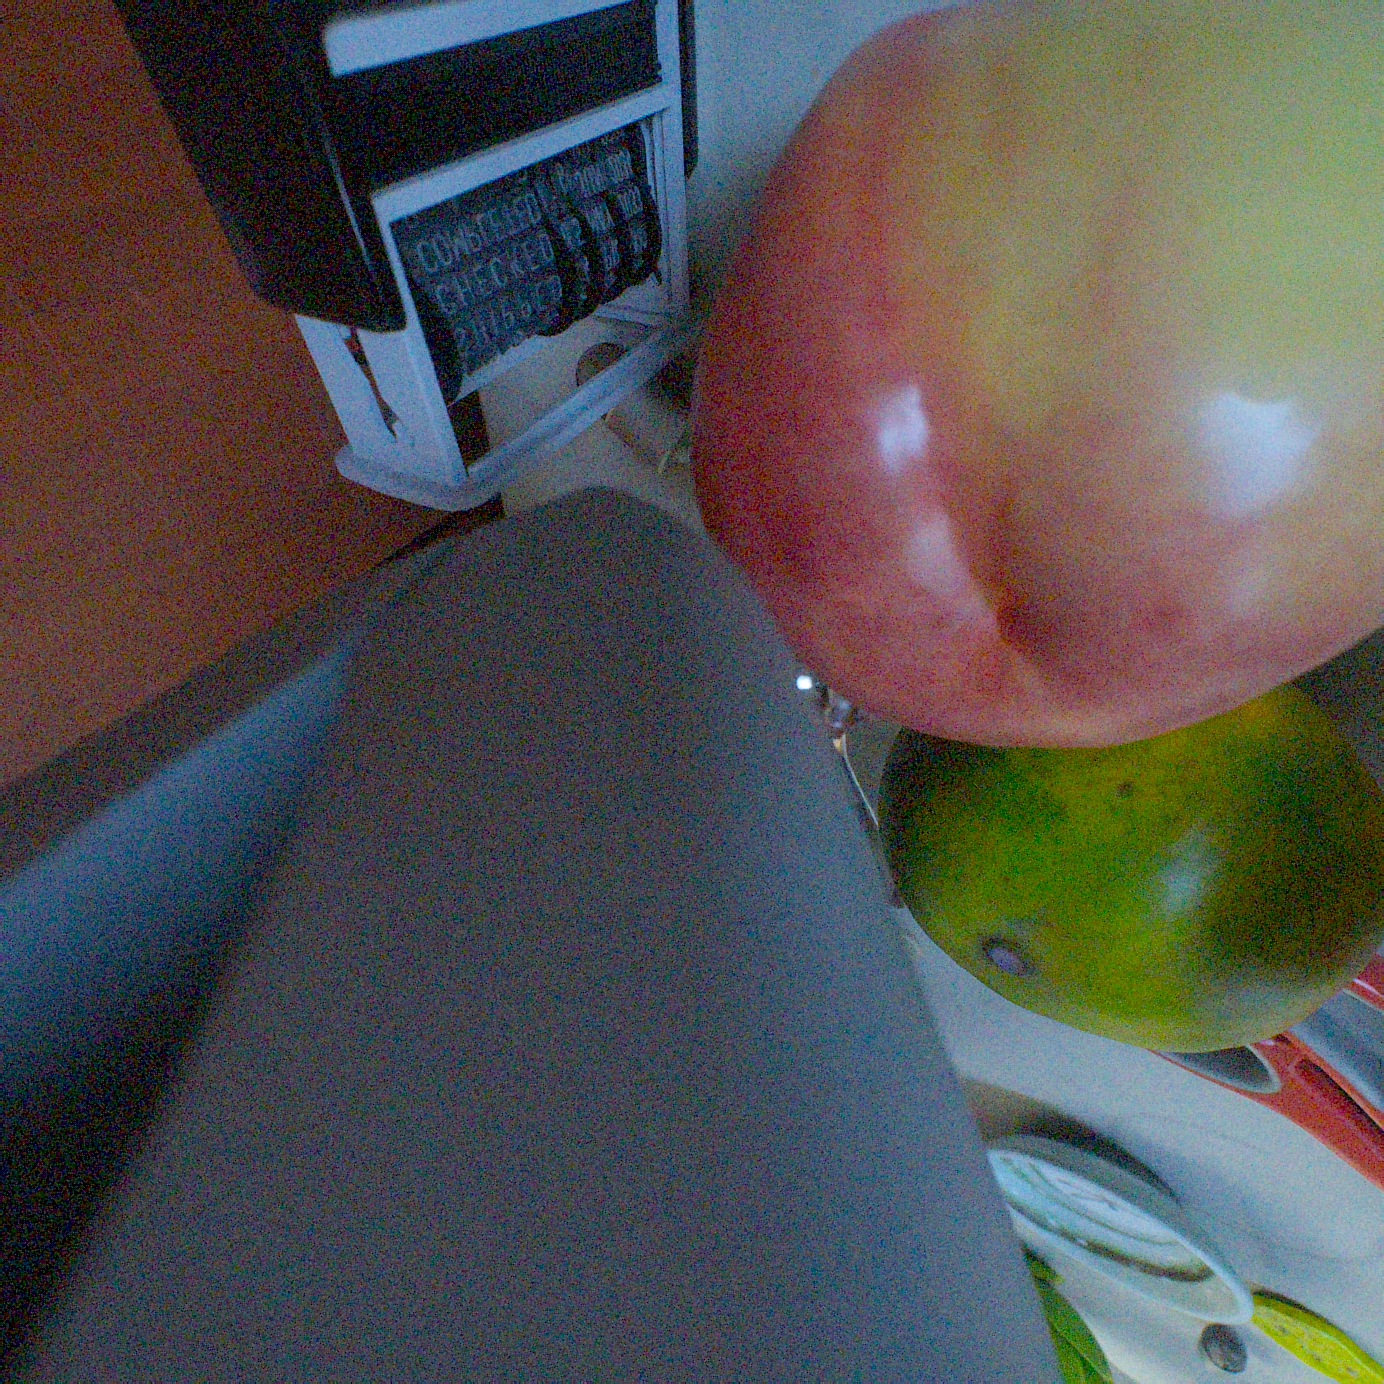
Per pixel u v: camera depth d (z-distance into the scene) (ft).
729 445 0.242
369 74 0.256
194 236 0.507
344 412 0.352
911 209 0.196
